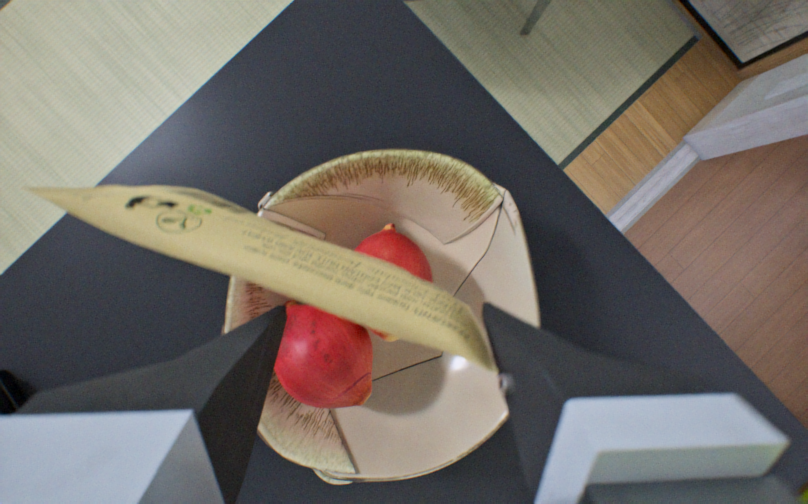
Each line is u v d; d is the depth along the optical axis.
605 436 0.064
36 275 0.290
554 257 0.311
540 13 1.106
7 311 0.289
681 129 1.251
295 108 0.300
